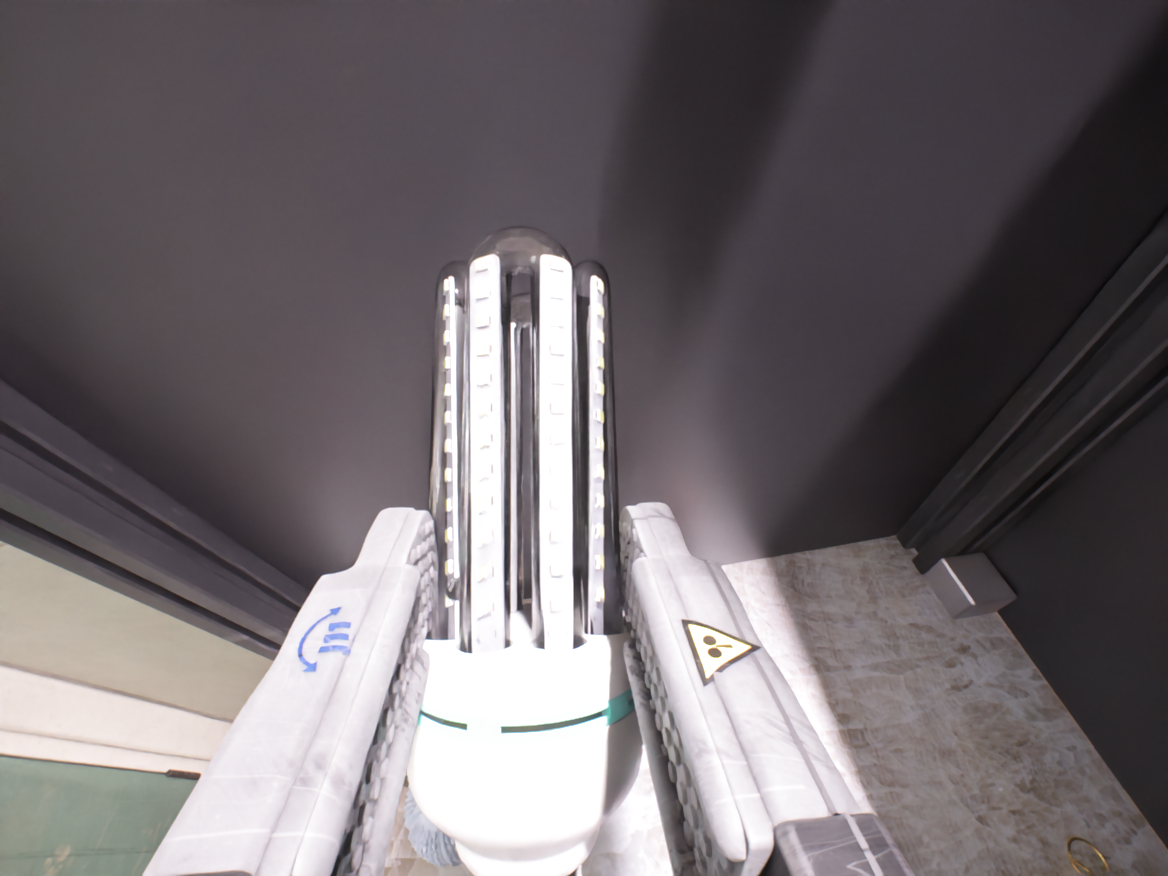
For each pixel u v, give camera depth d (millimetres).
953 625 387
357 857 62
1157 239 213
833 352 250
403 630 77
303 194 161
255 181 156
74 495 219
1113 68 162
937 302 232
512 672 93
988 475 336
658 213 181
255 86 138
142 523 259
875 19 144
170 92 136
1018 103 167
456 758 92
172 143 146
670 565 89
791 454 318
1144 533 272
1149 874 284
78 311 182
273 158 152
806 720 62
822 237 198
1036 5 146
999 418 309
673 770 74
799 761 57
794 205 186
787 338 238
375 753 72
